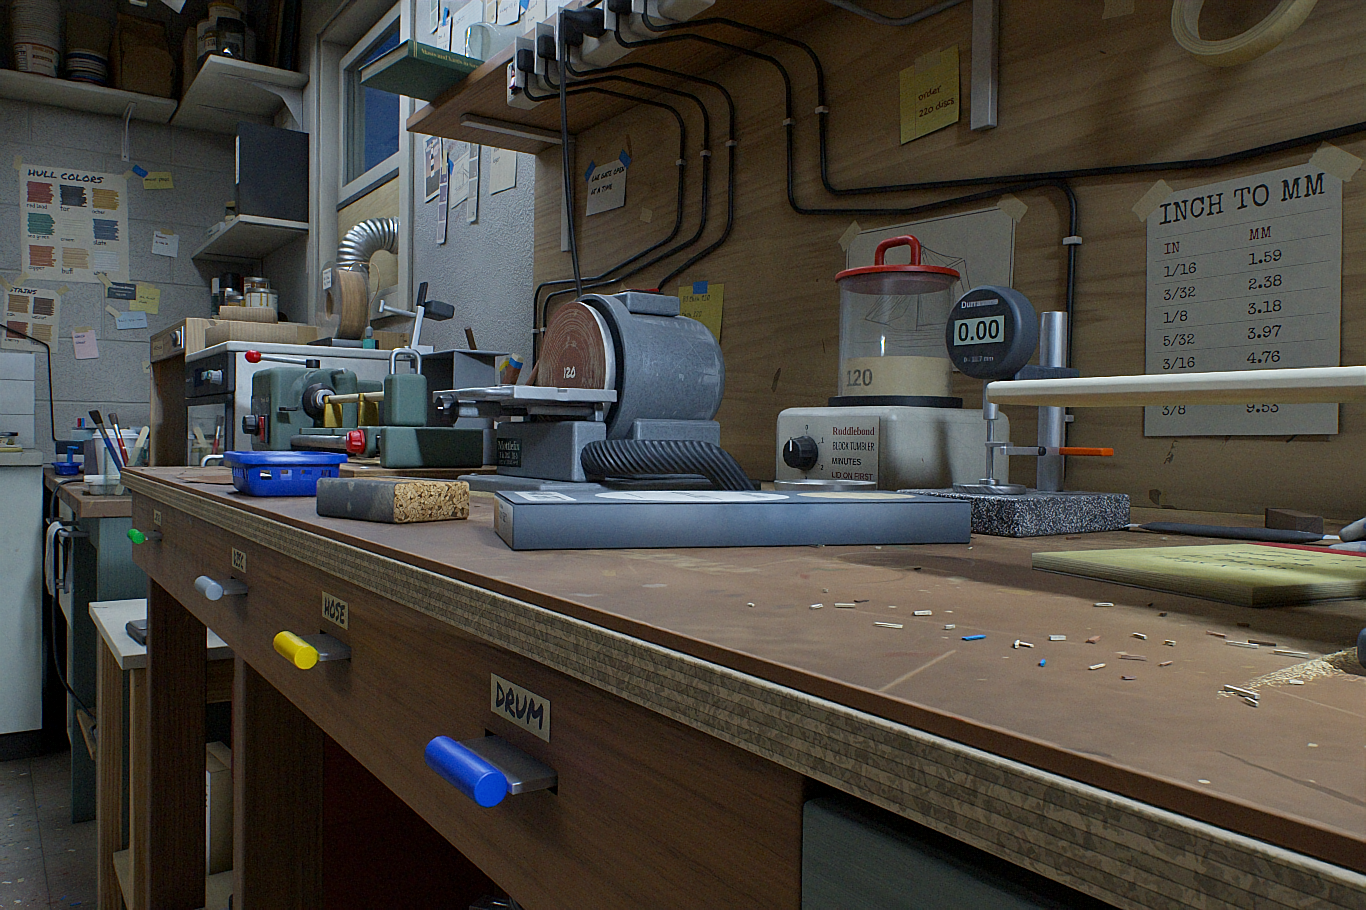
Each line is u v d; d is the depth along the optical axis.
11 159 3.170
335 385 1.341
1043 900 0.196
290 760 0.890
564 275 1.612
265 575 0.721
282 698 0.885
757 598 0.337
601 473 0.813
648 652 0.287
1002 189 0.913
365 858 1.222
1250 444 0.742
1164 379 0.311
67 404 3.271
